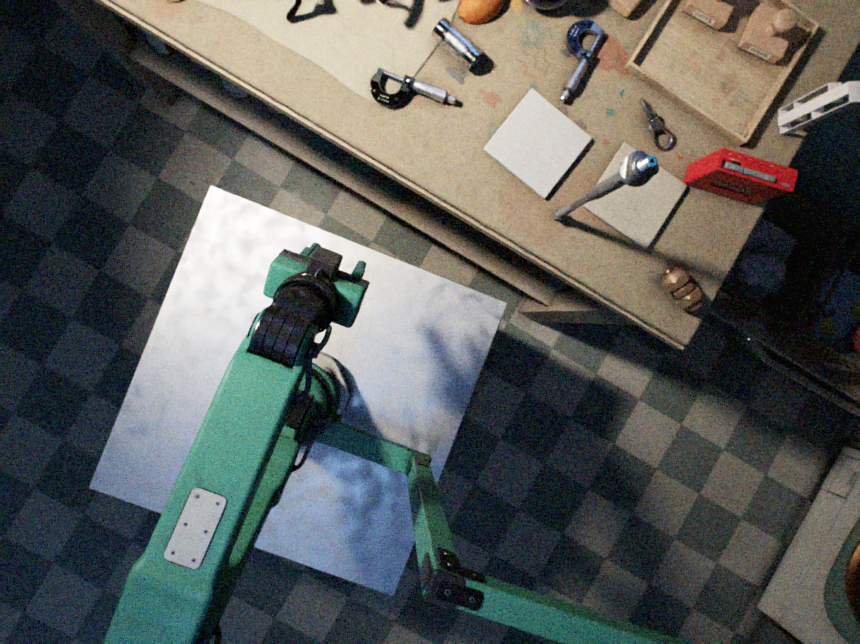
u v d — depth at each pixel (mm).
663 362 1747
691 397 1752
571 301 1259
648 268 837
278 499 692
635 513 1739
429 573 503
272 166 1668
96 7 1182
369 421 994
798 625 1588
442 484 1699
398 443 997
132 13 794
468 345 1006
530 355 1718
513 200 824
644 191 827
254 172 1664
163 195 1646
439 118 817
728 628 1758
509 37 824
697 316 842
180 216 1649
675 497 1748
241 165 1662
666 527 1745
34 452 1619
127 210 1639
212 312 976
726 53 842
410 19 814
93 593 1629
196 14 794
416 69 814
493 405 1710
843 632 1427
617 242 834
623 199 825
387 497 995
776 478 1770
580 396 1728
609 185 611
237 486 486
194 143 1653
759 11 821
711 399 1757
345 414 991
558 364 1724
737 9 844
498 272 1411
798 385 1776
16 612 1615
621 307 842
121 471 965
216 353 976
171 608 464
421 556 566
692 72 839
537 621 502
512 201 824
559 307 1322
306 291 570
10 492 1615
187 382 973
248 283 980
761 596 1765
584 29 821
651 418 1743
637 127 837
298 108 804
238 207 980
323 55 805
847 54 859
